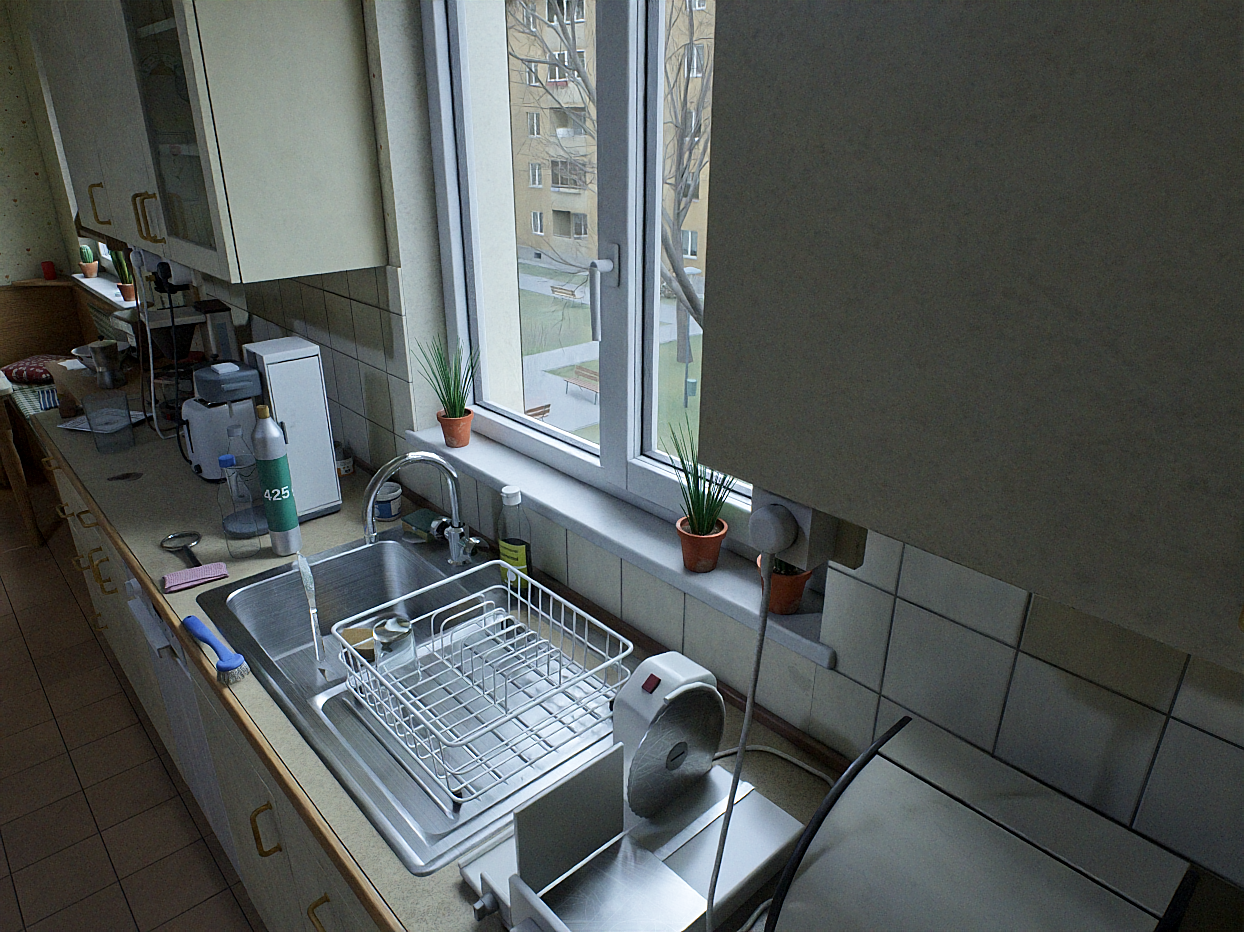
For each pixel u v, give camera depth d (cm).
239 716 123.8
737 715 123.9
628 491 146.5
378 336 186.6
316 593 168.0
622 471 146.1
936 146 49.5
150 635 169.5
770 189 59.2
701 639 129.5
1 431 340.8
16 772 233.8
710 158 62.5
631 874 91.1
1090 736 85.7
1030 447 50.1
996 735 94.2
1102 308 45.1
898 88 50.3
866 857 82.2
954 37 47.0
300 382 172.9
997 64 45.7
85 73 196.0
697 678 100.8
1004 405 50.7
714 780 105.7
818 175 56.0
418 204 170.3
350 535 177.9
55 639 294.8
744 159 60.2
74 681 272.6
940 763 89.1
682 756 100.7
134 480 205.4
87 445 227.8
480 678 132.9
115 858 206.4
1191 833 80.4
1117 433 46.2
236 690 129.3
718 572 128.0
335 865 102.1
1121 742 83.4
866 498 60.2
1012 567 53.1
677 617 132.5
